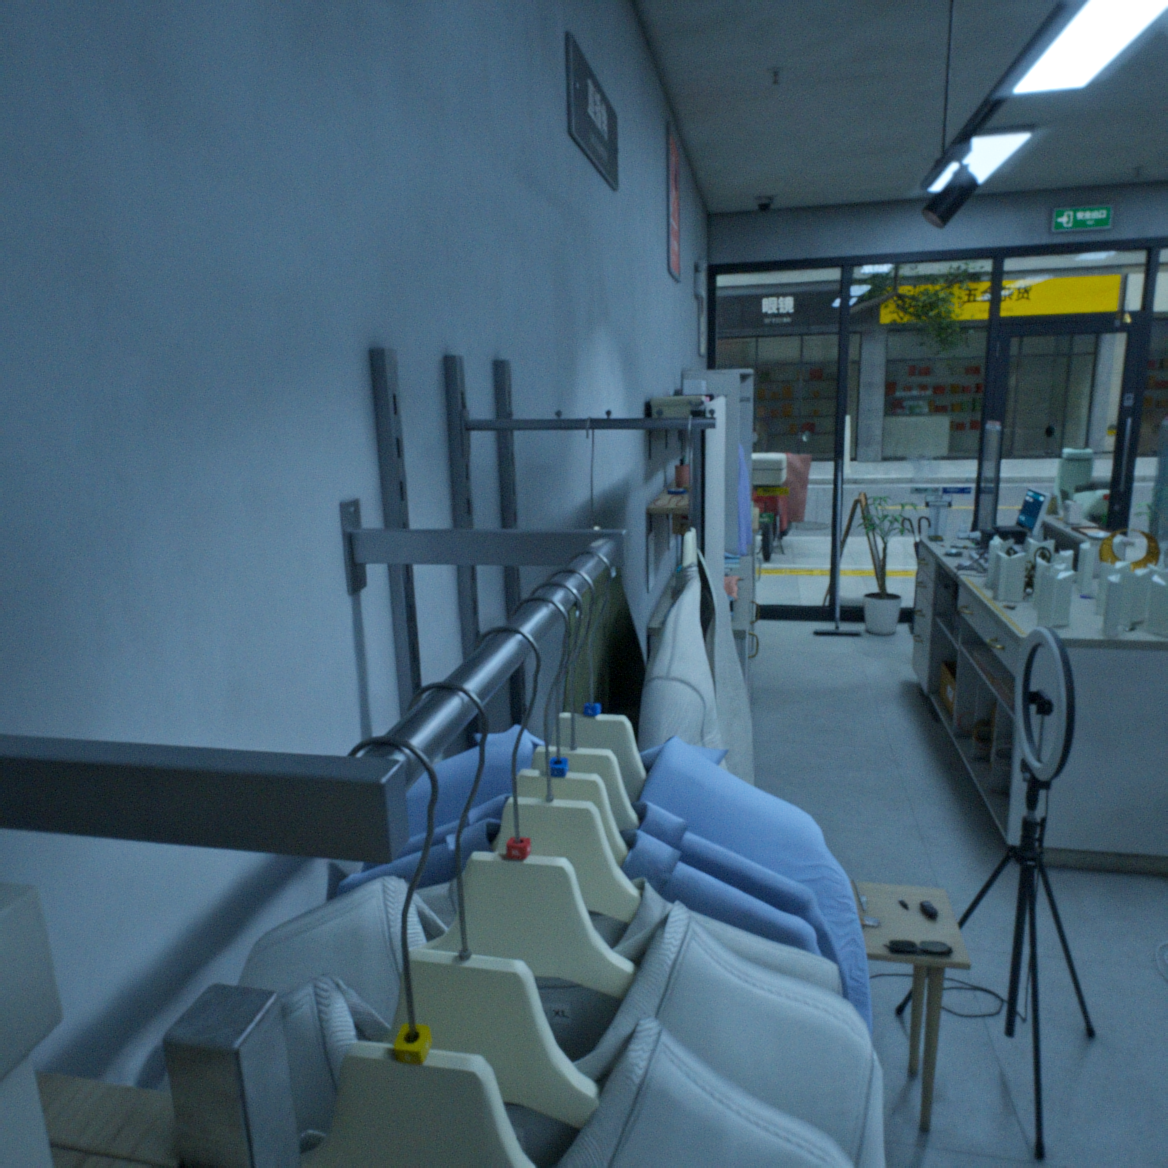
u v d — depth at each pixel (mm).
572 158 1923
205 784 335
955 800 3733
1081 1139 2059
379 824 322
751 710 4838
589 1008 607
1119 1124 2097
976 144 4367
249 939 752
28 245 515
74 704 555
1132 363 5779
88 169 559
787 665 5592
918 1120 2126
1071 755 3079
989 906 2977
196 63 662
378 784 318
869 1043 550
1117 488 5971
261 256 751
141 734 616
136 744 358
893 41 3108
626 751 803
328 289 867
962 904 2993
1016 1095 2191
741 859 725
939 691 4664
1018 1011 2480
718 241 6137
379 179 975
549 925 568
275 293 774
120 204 587
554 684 619
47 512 532
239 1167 222
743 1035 540
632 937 641
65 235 542
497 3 1381
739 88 3550
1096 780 3080
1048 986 2578
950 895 3048
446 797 846
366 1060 401
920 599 4954
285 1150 237
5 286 500
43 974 162
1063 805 3125
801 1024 541
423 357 1110
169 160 634
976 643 4018
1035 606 3376
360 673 951
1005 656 3207
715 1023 542
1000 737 3505
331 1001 501
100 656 577
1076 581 3648
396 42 1013
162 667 636
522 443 1569
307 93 821
